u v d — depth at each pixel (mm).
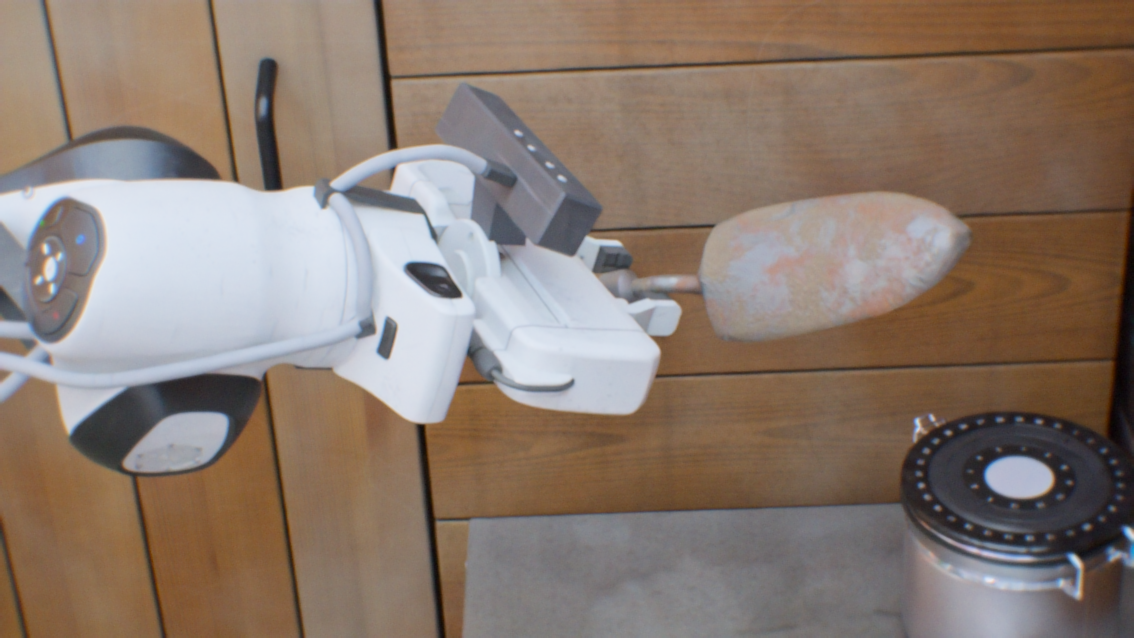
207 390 1087
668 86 1436
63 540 1642
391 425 1584
